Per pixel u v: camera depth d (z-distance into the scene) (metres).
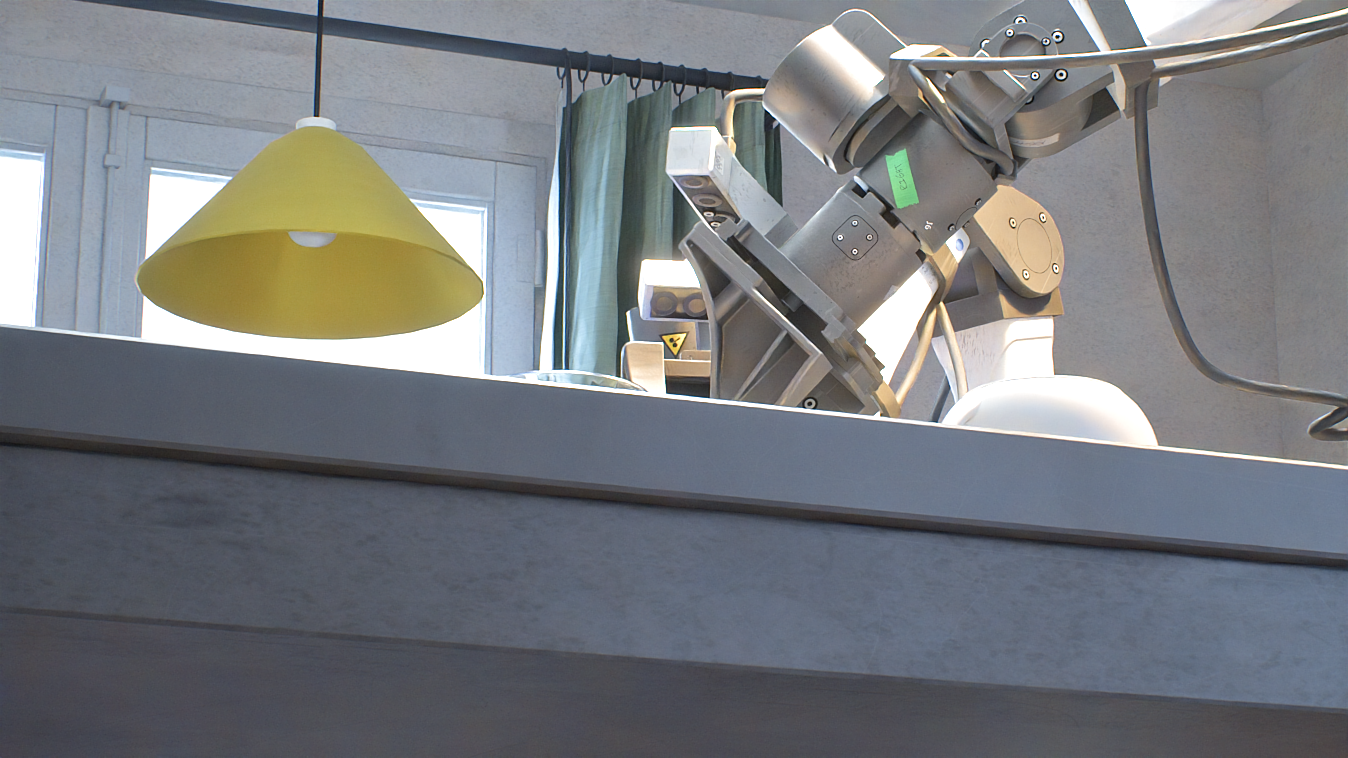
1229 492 1.095
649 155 4.650
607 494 1.017
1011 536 1.071
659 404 1.026
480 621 0.995
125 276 4.485
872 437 1.051
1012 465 1.067
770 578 1.034
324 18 4.563
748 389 1.681
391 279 3.423
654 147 4.644
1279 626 1.099
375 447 0.987
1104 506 1.075
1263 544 1.094
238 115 4.622
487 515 1.005
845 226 1.705
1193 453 1.094
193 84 4.610
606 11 4.892
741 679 1.036
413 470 0.991
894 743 1.400
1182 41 1.720
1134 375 5.054
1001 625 1.060
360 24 4.580
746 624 1.027
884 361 2.029
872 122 1.728
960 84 1.704
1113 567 1.082
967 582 1.060
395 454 0.989
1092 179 5.126
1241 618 1.094
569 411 1.014
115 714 1.331
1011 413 1.269
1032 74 1.699
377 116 4.701
